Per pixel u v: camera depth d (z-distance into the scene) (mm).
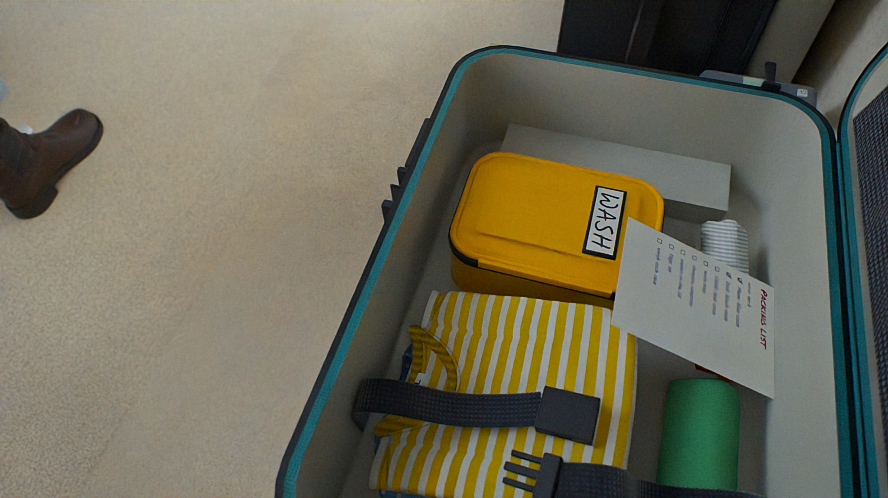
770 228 565
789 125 531
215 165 1298
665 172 596
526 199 526
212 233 1198
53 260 1173
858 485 347
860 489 346
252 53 1502
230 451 960
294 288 1123
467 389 465
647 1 723
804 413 412
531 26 1529
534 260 499
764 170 579
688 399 465
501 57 570
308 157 1303
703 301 486
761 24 707
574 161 607
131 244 1189
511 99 612
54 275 1154
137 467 950
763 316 501
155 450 964
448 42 1504
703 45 755
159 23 1580
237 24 1568
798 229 497
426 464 429
